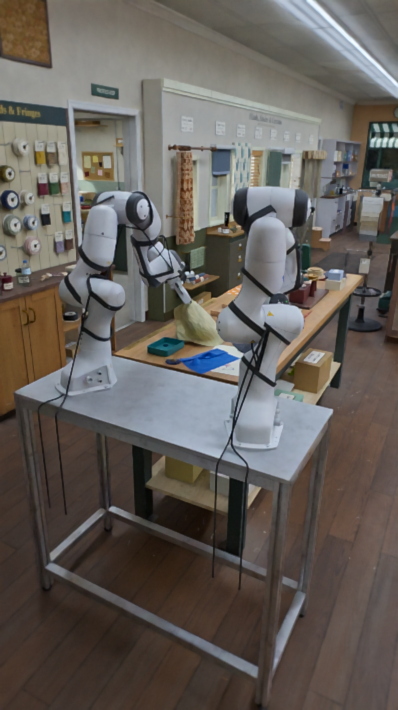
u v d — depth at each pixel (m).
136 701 1.665
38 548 1.998
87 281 1.654
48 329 3.536
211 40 5.603
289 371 3.687
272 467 1.342
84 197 10.558
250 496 2.329
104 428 1.572
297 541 2.368
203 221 5.812
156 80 4.562
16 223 3.458
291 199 1.319
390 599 2.066
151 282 2.038
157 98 4.615
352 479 2.831
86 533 2.238
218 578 2.154
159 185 4.900
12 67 3.363
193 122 5.193
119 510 2.348
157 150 4.787
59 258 4.014
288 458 1.383
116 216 1.680
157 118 4.679
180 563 2.230
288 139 7.875
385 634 1.914
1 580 2.126
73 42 3.804
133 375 1.883
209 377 1.969
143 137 4.825
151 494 2.484
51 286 3.459
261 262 1.305
